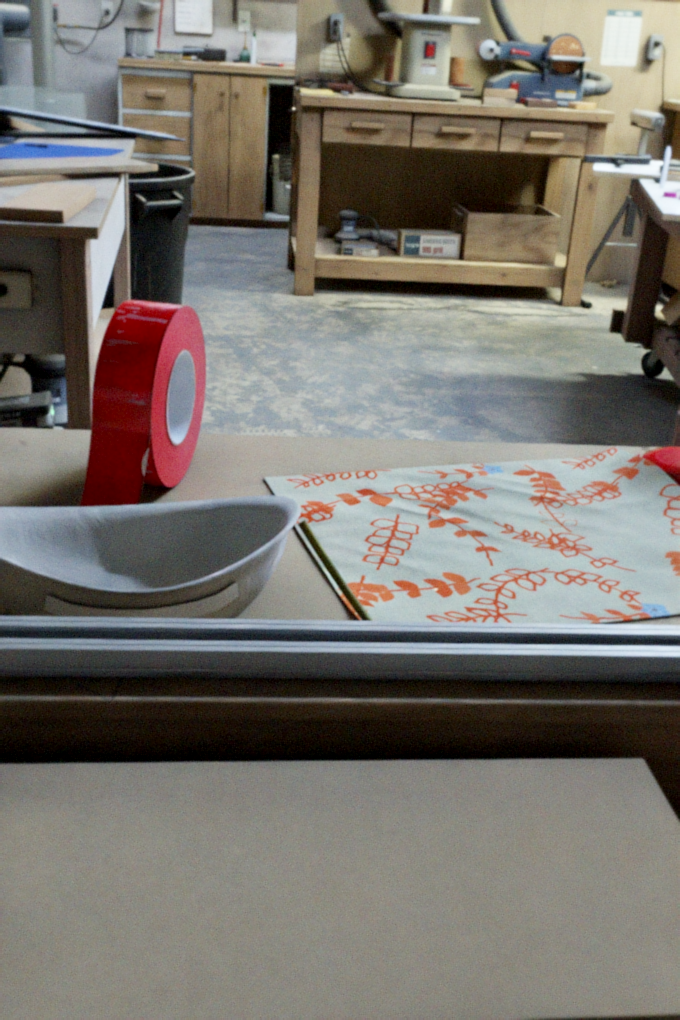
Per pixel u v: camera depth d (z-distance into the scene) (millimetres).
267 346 4147
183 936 242
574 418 3567
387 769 301
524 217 5010
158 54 6151
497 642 341
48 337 1676
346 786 293
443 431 3372
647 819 288
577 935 249
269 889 257
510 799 292
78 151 2359
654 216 3396
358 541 549
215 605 402
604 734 324
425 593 503
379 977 235
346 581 509
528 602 501
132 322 556
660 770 331
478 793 294
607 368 4146
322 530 558
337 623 335
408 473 639
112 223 2291
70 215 1600
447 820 283
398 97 4713
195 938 242
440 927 249
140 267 3261
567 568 536
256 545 485
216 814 280
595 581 525
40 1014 221
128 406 544
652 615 496
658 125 4832
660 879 268
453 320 4706
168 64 6113
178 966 234
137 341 548
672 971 241
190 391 614
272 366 3907
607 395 3824
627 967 242
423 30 4626
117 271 2802
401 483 625
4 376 2288
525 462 668
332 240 5358
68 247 1592
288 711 312
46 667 314
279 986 231
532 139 4745
